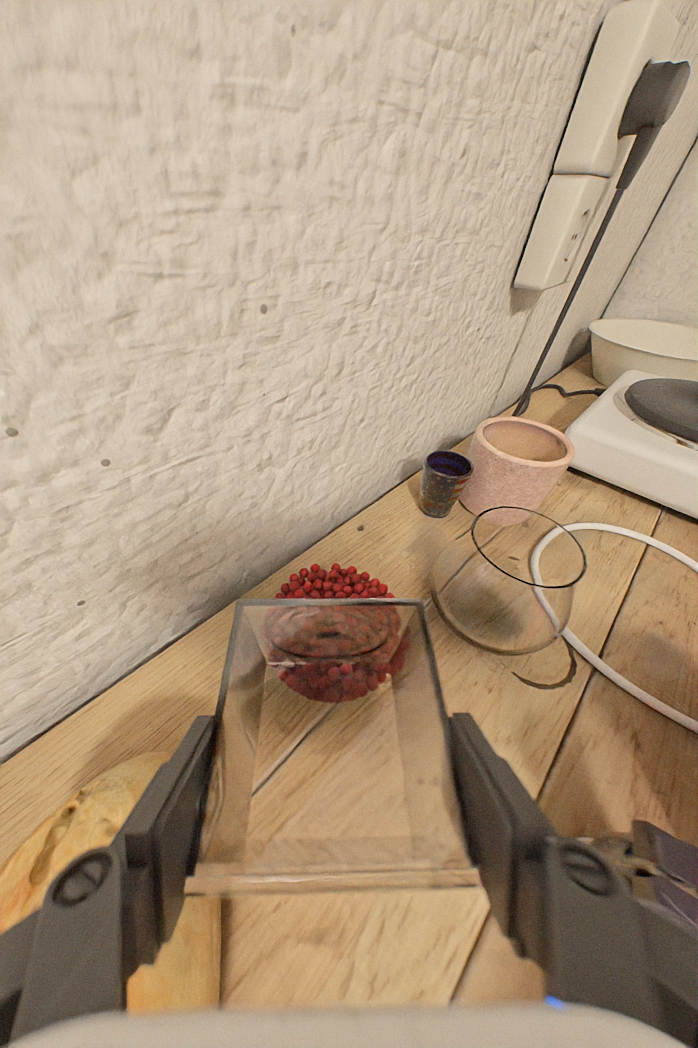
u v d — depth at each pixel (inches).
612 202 11.76
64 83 3.87
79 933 2.10
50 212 4.29
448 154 8.13
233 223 5.76
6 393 4.88
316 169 6.26
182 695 8.72
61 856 4.57
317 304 7.80
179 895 3.03
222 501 9.06
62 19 3.66
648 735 8.29
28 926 2.30
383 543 12.71
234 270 6.15
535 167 11.00
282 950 5.81
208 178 5.23
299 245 6.78
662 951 2.15
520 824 2.71
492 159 9.37
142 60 4.19
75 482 6.16
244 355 7.23
